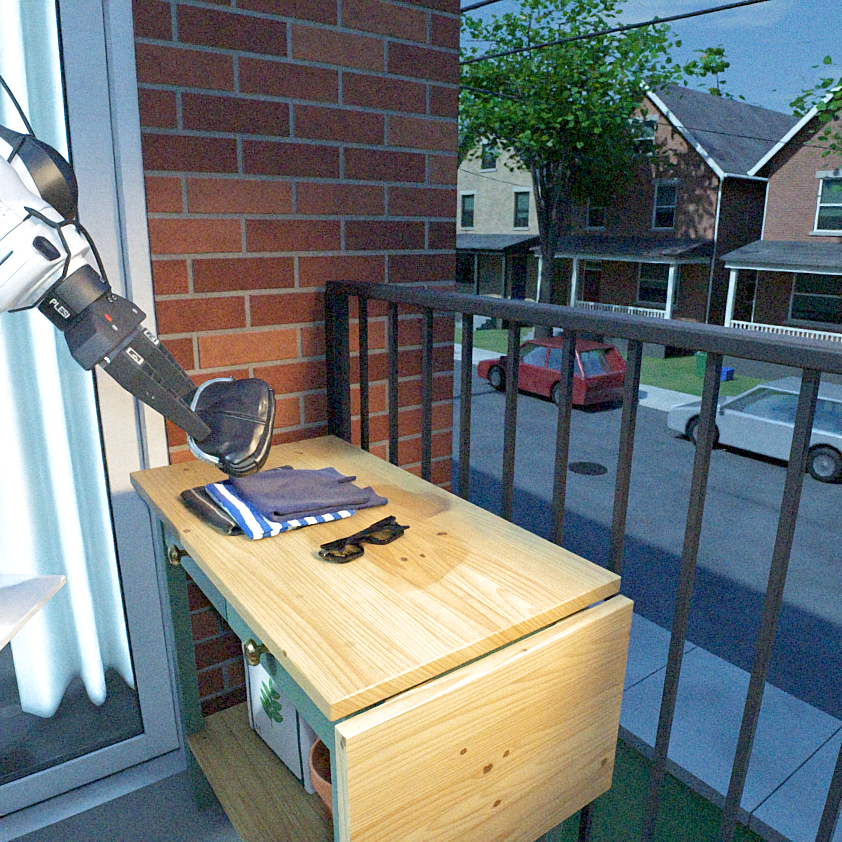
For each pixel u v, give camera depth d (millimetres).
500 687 724
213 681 1515
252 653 805
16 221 555
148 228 1228
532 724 775
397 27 1419
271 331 1411
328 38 1337
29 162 645
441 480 1784
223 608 973
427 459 1257
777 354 673
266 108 1297
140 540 1392
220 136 1264
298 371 1469
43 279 568
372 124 1437
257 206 1332
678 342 764
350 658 688
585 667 812
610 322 838
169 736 1531
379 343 1576
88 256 1215
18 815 1347
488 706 719
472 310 1049
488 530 989
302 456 1307
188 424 642
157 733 1512
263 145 1311
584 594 817
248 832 1109
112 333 582
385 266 1542
